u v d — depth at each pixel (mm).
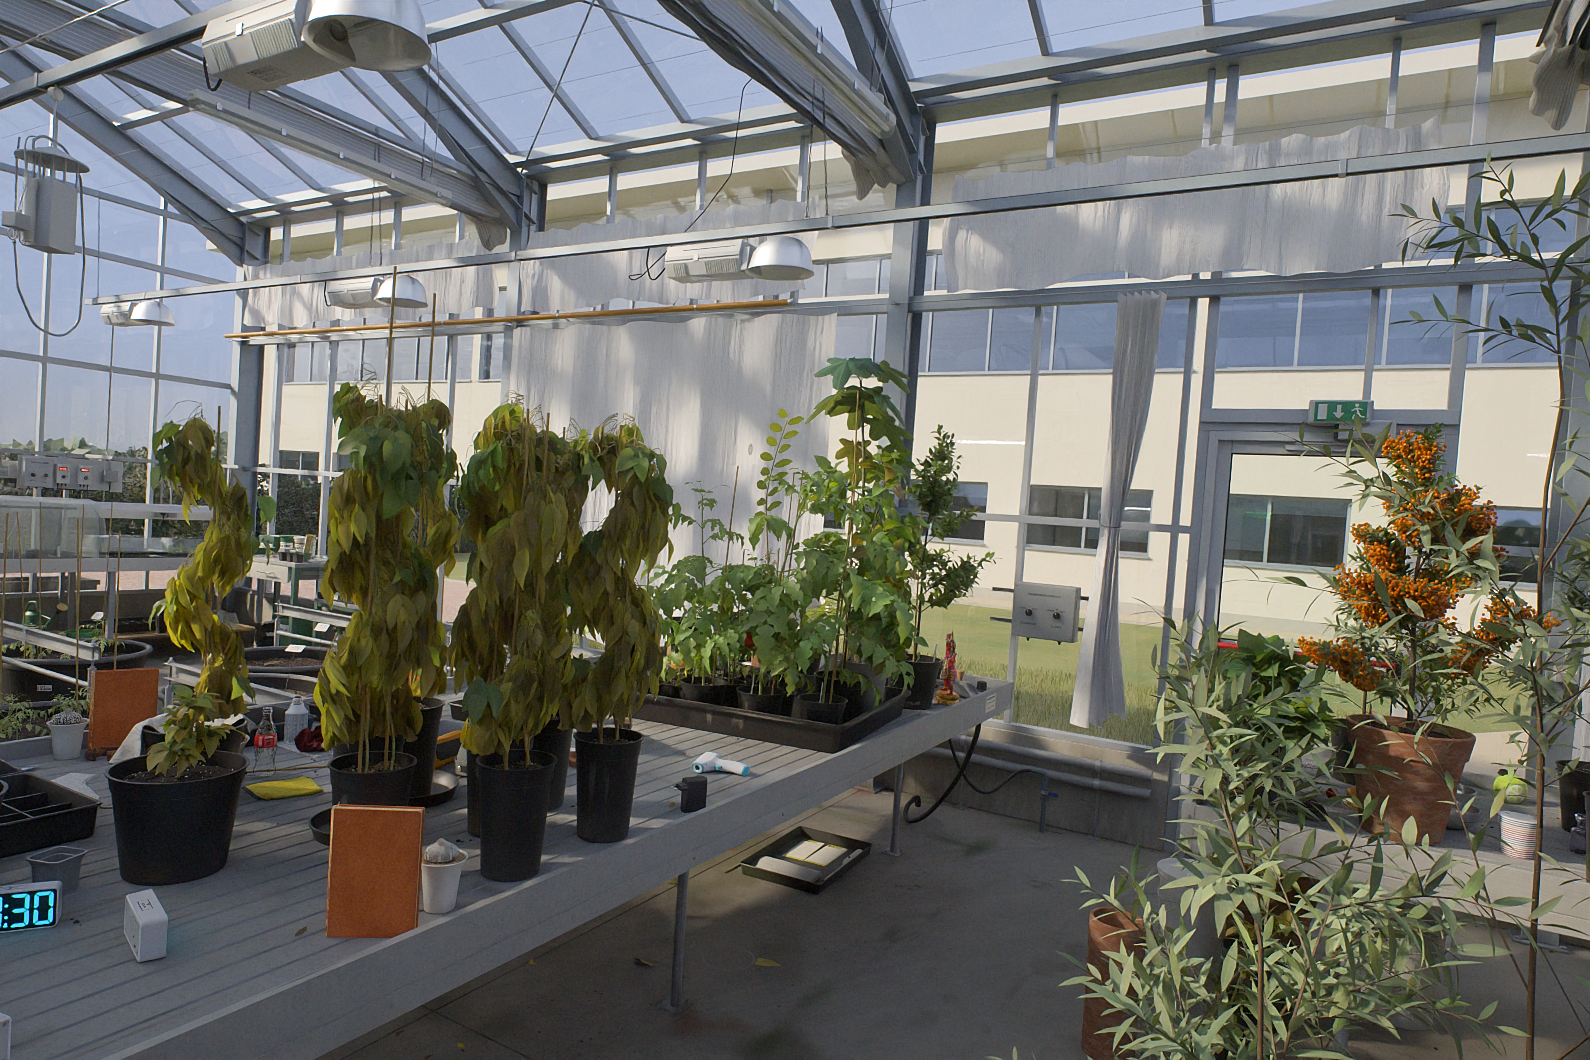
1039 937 3489
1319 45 4192
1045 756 4736
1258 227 4233
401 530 1871
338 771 1738
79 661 5435
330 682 1727
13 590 8984
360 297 5516
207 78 2684
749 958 3170
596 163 6310
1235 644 4333
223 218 7650
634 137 5947
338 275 5709
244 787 2286
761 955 3197
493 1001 2793
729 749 2974
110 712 2494
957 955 3298
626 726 2913
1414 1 3864
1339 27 4141
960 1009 2933
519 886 1723
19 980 1379
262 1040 1299
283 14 2309
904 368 5257
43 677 5387
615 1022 2726
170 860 1722
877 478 3575
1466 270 3818
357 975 1423
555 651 1895
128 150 7520
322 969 1384
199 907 1649
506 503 1872
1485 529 2467
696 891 3689
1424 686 2603
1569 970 3521
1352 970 915
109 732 2495
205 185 8148
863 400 3665
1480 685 1430
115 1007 1329
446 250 6934
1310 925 3773
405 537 1884
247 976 1434
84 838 1916
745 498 5585
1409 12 3906
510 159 6503
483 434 1869
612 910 3466
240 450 8466
